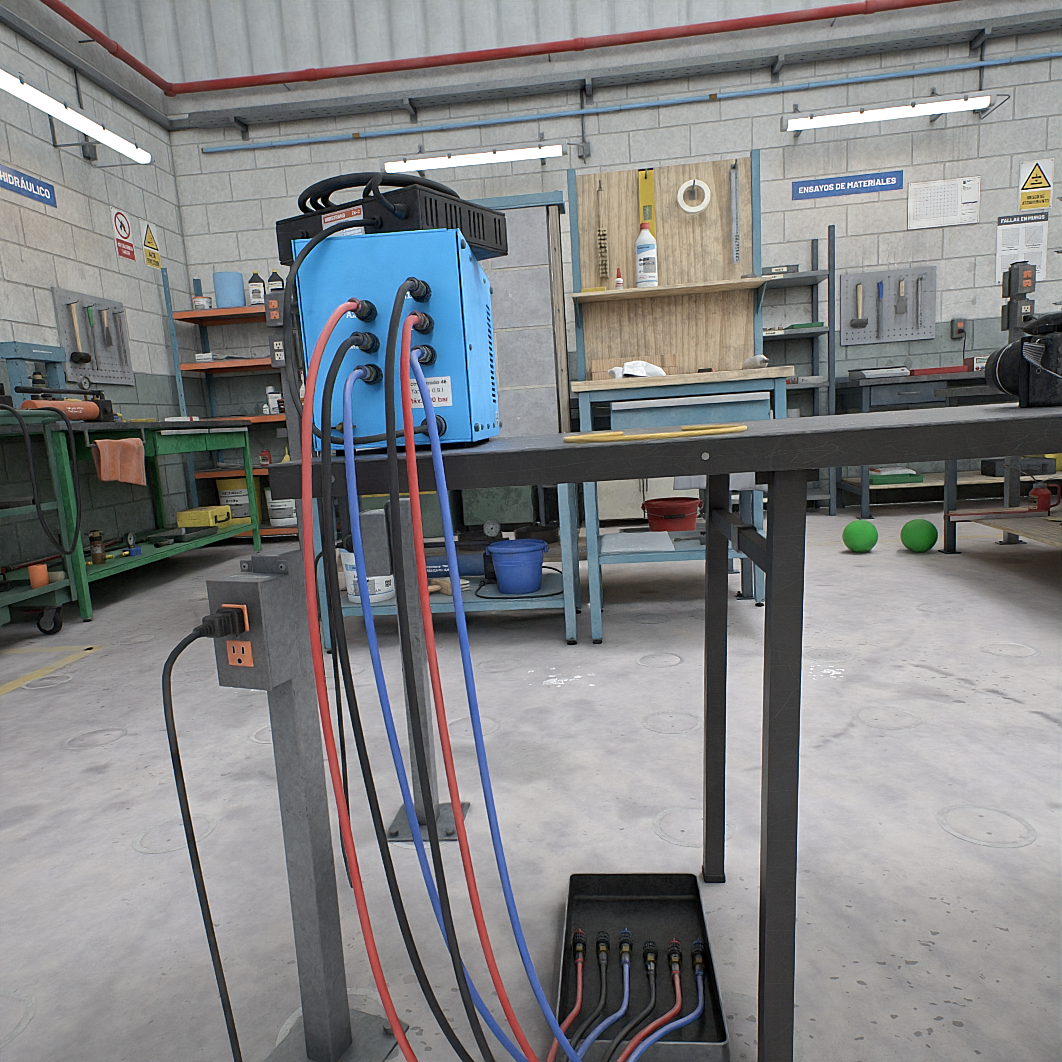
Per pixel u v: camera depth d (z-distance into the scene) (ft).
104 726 7.240
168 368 18.104
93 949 4.067
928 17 16.831
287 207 18.705
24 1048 3.447
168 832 5.196
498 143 18.027
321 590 8.962
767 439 2.334
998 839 4.501
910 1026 3.231
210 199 18.854
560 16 17.686
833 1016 3.301
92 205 15.780
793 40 17.134
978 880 4.145
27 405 11.216
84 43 15.876
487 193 18.214
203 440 15.040
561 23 17.705
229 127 18.559
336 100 17.635
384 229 2.773
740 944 3.760
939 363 17.837
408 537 4.736
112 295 16.229
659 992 3.469
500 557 8.998
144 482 12.623
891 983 3.465
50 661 9.581
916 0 16.432
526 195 8.890
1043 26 16.371
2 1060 3.392
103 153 16.232
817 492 17.588
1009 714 6.194
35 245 14.156
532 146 16.540
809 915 3.940
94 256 15.741
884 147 17.275
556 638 9.077
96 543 12.554
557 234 8.927
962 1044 3.133
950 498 12.298
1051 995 3.358
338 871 4.598
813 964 3.603
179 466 18.334
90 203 15.723
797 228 17.685
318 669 2.228
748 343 9.531
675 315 9.564
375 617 10.667
